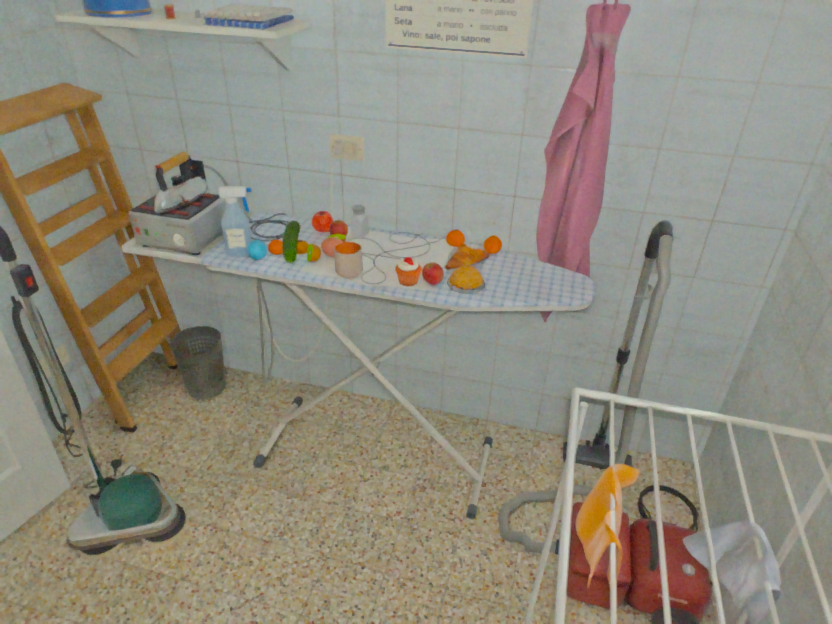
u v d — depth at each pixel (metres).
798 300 1.645
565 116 1.644
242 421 2.448
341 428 2.427
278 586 1.854
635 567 1.736
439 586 1.865
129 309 2.642
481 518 2.079
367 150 1.981
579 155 1.678
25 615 1.764
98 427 2.403
